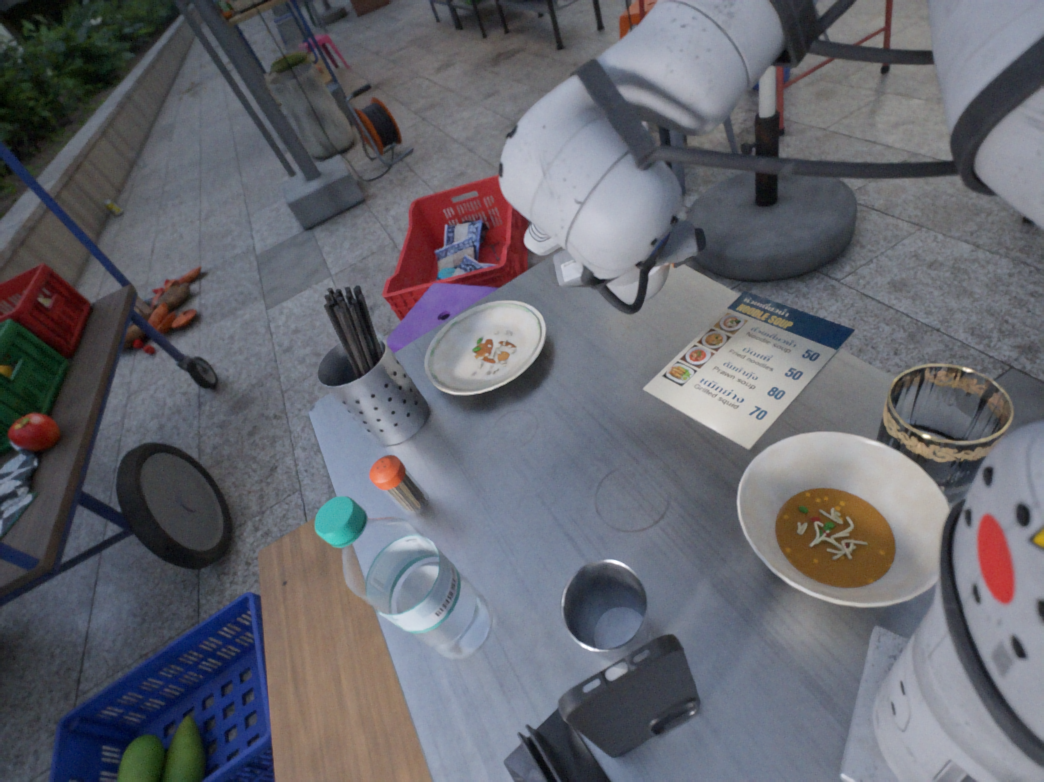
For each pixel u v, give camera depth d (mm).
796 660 426
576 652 479
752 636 447
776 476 491
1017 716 185
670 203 276
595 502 575
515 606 523
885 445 454
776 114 1338
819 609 446
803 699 408
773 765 388
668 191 274
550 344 768
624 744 398
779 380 608
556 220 288
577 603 451
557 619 503
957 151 227
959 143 223
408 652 524
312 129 3162
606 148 272
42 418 1146
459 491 638
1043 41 186
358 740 691
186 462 1392
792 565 458
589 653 475
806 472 494
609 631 479
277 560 929
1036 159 201
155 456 1289
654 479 572
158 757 966
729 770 393
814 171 253
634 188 266
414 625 425
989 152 217
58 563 969
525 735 447
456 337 823
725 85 272
